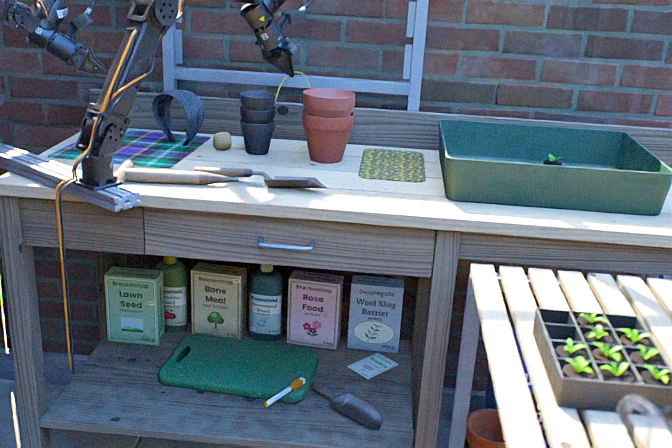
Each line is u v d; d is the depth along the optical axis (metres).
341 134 1.841
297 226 1.599
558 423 1.016
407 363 2.154
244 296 2.214
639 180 1.582
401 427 1.864
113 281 2.115
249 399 1.942
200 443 2.210
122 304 2.135
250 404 1.922
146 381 1.996
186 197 1.571
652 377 1.057
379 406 1.944
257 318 2.210
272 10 1.738
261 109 1.863
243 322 2.236
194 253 1.640
